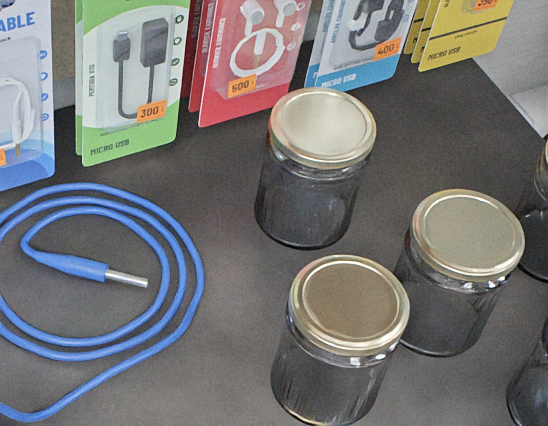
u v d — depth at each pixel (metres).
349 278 0.658
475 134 0.862
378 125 0.862
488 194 0.828
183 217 0.800
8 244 0.779
